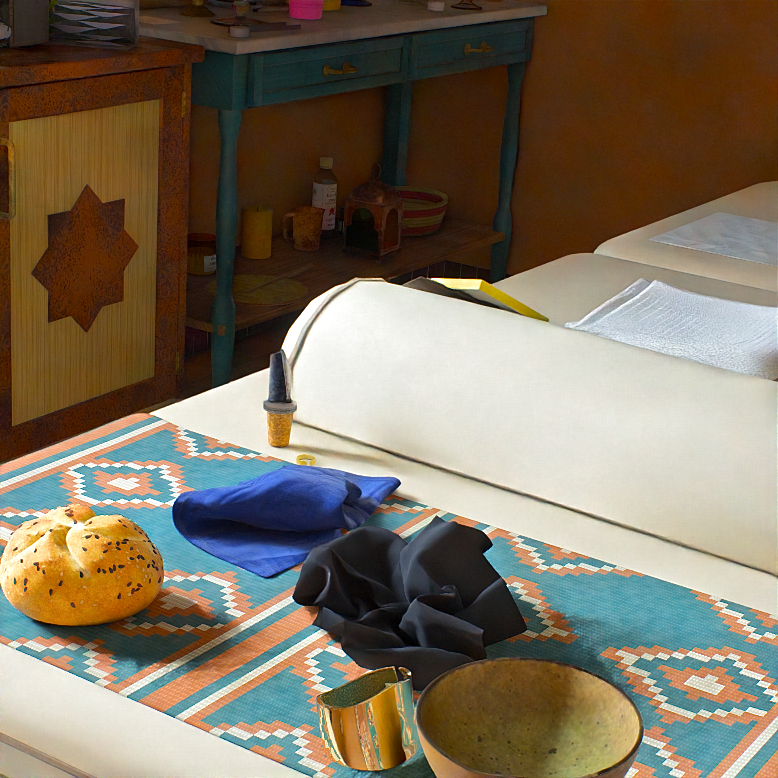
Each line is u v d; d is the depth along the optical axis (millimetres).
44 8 2816
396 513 1260
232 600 1107
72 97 2772
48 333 2868
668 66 3966
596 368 1311
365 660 1012
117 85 2856
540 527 1256
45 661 1014
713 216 2300
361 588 1110
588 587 1160
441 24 3651
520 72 4056
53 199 2802
